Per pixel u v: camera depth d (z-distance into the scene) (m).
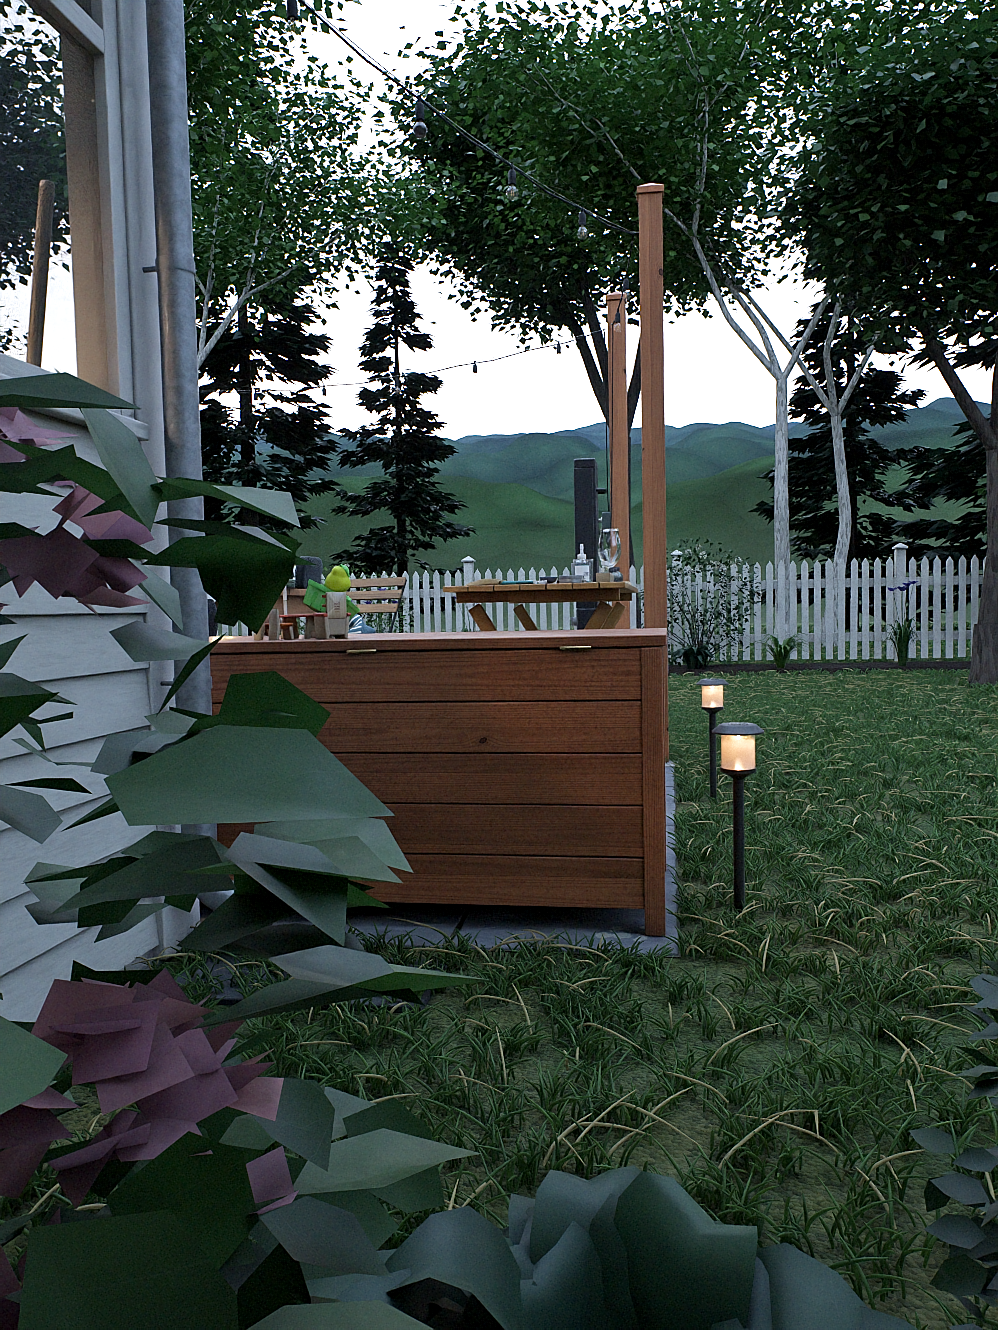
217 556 0.402
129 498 0.390
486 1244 0.658
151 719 0.501
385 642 1.992
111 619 1.735
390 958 1.840
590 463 4.179
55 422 1.583
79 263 1.815
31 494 1.518
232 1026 0.365
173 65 1.771
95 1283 0.266
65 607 1.589
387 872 0.269
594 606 4.216
